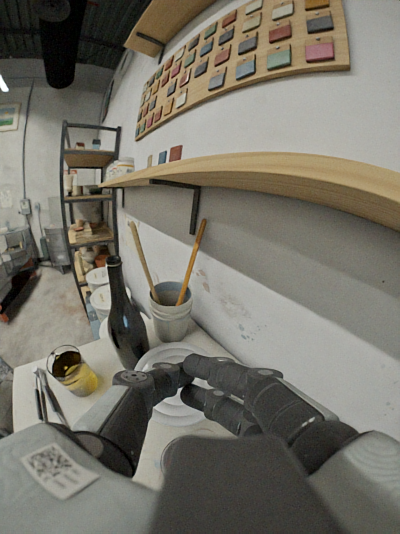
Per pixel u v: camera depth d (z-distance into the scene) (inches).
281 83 6.38
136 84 22.51
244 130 9.97
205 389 4.26
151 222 25.23
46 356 32.02
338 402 7.92
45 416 5.58
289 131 7.68
